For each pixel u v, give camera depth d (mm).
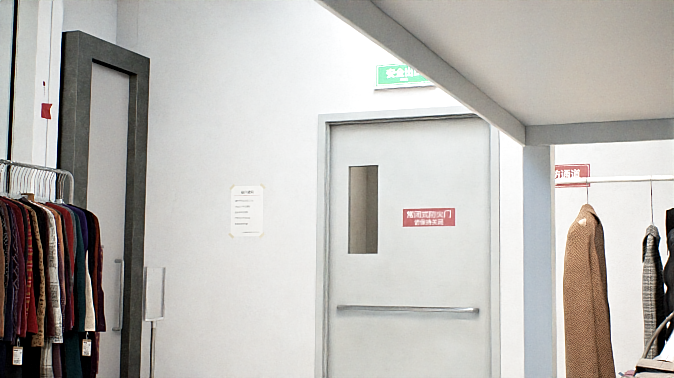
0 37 5169
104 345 5491
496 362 4918
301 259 5394
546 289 993
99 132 5498
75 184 5186
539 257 999
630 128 972
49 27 5169
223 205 5615
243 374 5463
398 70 5256
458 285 5095
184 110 5777
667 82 789
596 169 4831
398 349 5187
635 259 4719
